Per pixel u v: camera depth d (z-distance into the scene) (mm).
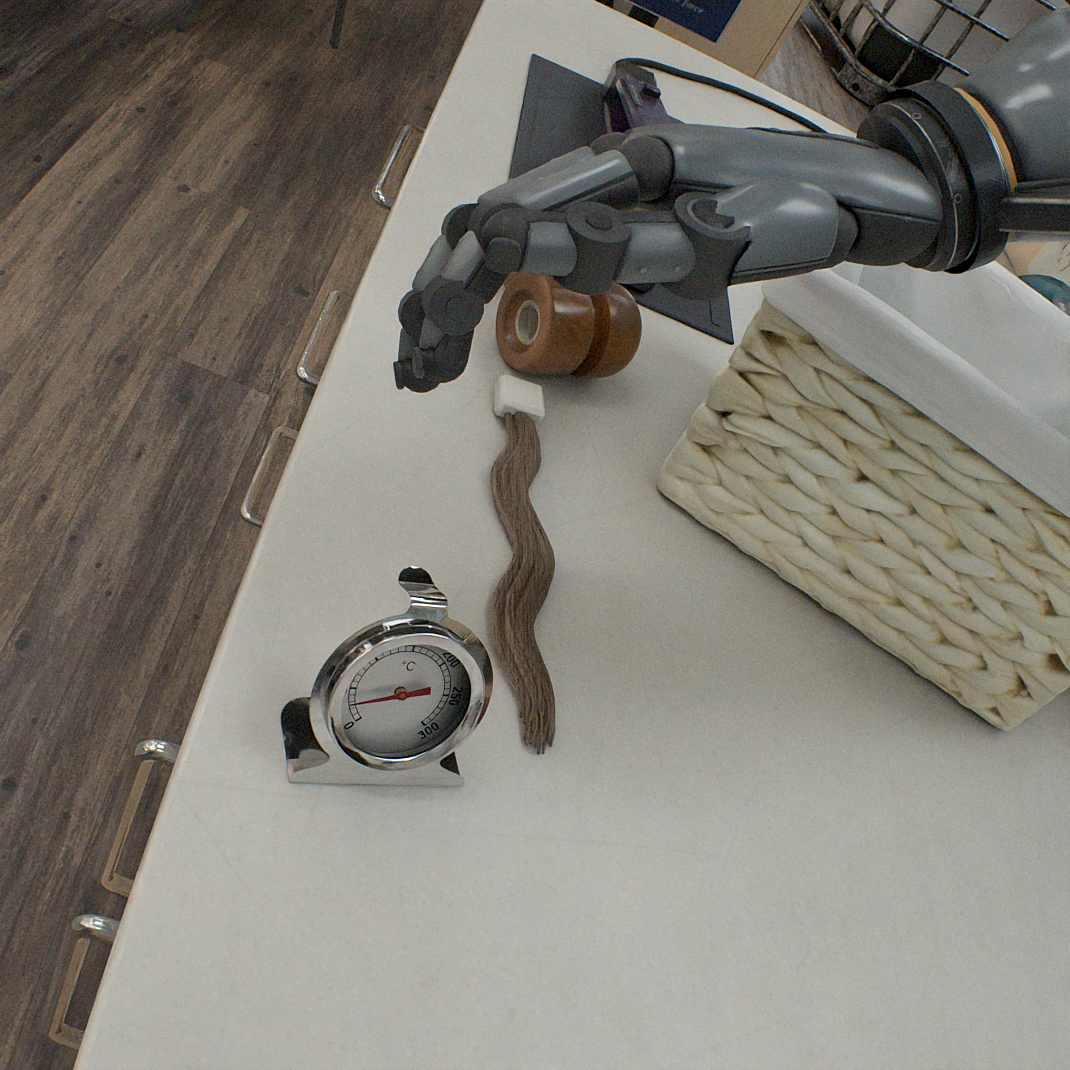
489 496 514
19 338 1739
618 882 409
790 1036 394
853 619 550
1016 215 353
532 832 408
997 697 545
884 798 495
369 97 2736
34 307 1797
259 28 2759
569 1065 353
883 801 494
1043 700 534
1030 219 349
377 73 2843
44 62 2276
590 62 917
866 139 384
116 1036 301
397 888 371
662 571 531
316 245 2231
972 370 466
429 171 683
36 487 1573
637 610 507
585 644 480
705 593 534
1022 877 499
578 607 492
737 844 444
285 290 2097
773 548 550
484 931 374
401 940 359
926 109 358
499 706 439
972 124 350
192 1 2550
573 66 895
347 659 366
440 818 396
